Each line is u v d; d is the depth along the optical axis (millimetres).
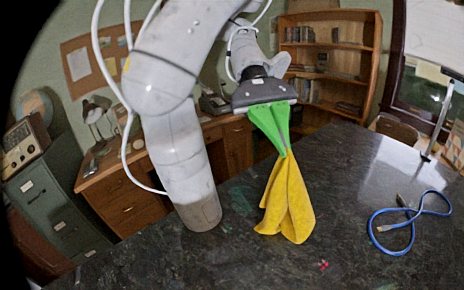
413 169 451
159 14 101
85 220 585
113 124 1012
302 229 273
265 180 435
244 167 1474
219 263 253
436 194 339
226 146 1211
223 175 1463
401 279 187
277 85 274
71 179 572
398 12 619
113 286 179
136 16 712
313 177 440
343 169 465
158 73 129
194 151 220
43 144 343
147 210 913
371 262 231
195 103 1524
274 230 289
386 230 276
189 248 274
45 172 347
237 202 374
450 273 150
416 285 167
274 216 284
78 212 540
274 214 284
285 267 247
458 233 213
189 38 127
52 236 397
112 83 119
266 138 2486
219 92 1663
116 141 913
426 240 234
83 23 429
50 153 399
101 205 654
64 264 583
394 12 643
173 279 220
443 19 386
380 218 309
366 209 336
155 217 978
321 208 351
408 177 417
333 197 376
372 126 1010
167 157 197
